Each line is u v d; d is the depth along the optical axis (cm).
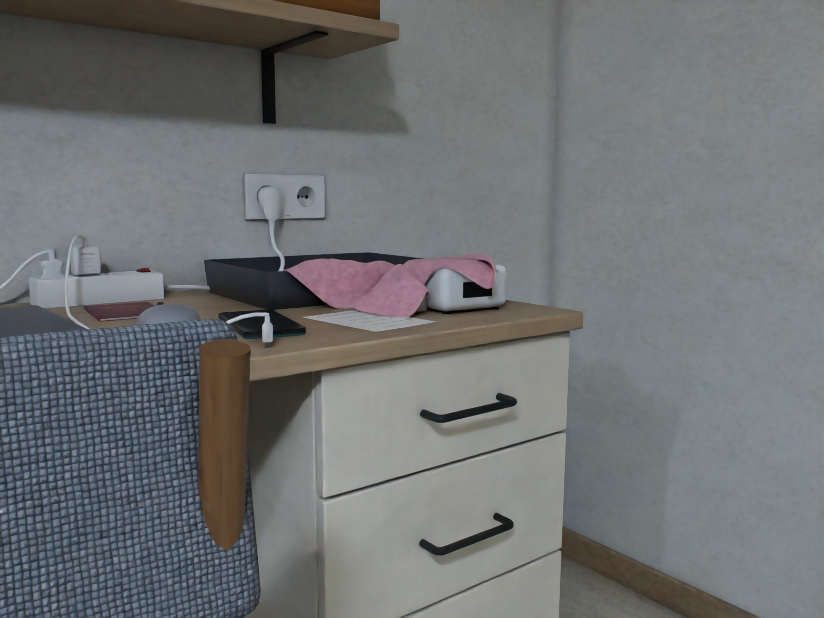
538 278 178.1
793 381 135.5
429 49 149.3
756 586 144.9
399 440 86.4
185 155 121.2
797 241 132.6
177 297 115.1
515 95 165.7
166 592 37.7
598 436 173.2
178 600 38.0
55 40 107.3
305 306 105.6
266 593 95.0
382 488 85.7
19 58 104.7
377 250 147.5
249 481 40.8
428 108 151.0
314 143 135.7
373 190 145.1
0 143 104.6
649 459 162.3
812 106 128.5
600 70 163.4
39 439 34.9
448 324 91.4
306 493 83.6
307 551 84.7
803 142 130.3
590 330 172.3
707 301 147.8
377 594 87.3
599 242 167.9
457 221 159.7
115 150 114.3
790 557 138.9
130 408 37.1
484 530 97.5
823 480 132.8
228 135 125.3
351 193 142.0
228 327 40.5
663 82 151.3
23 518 34.4
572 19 168.3
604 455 172.3
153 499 37.5
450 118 154.9
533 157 171.8
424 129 151.0
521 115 167.7
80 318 94.6
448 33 151.8
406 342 83.4
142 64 115.2
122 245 116.8
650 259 157.5
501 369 95.6
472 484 95.0
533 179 172.7
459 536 94.7
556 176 176.3
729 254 143.2
